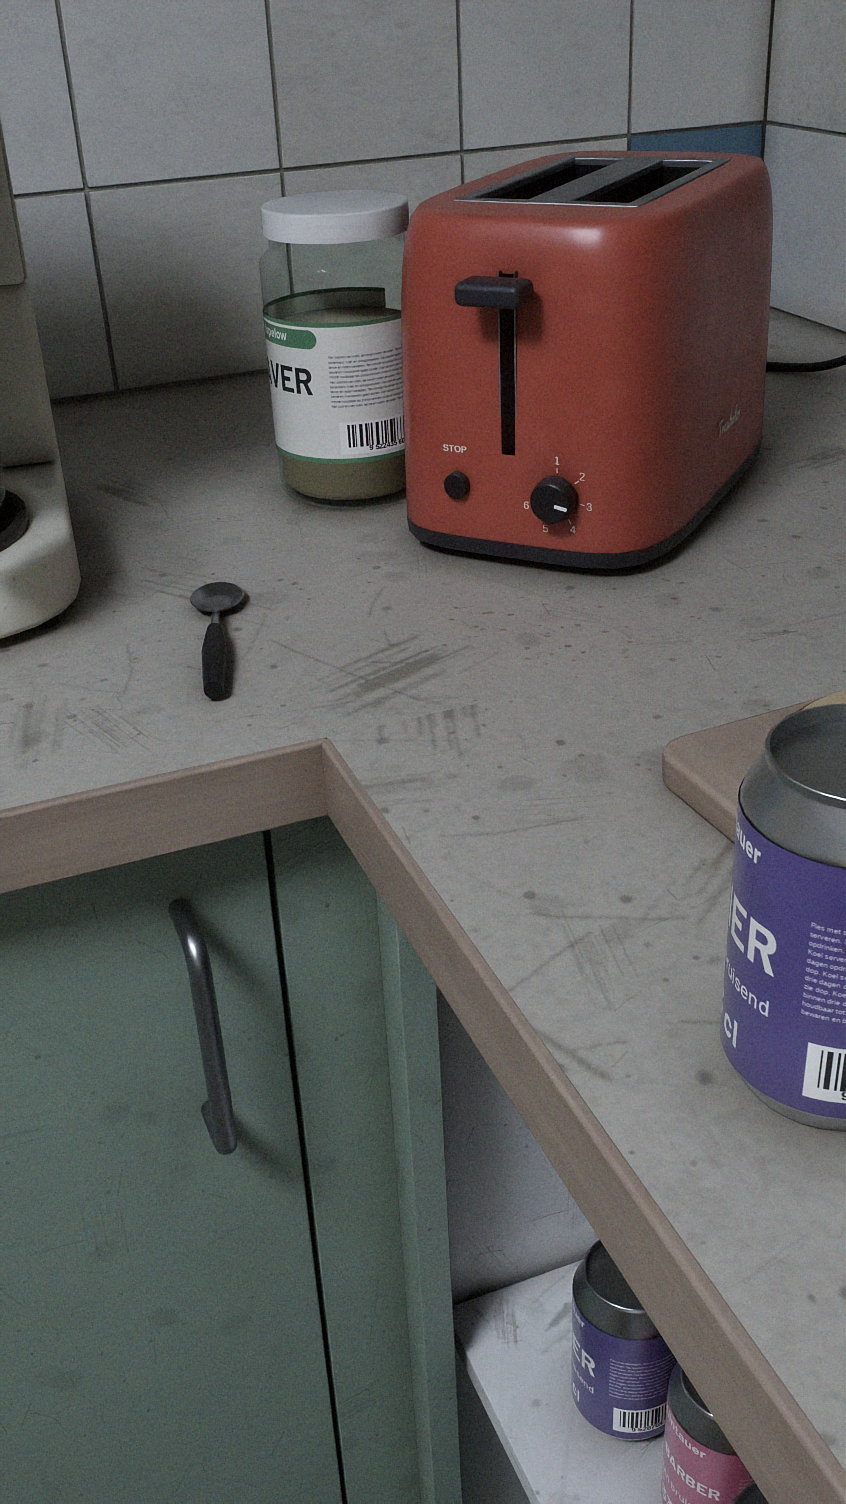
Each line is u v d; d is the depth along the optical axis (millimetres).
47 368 1117
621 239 697
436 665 697
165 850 631
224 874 683
